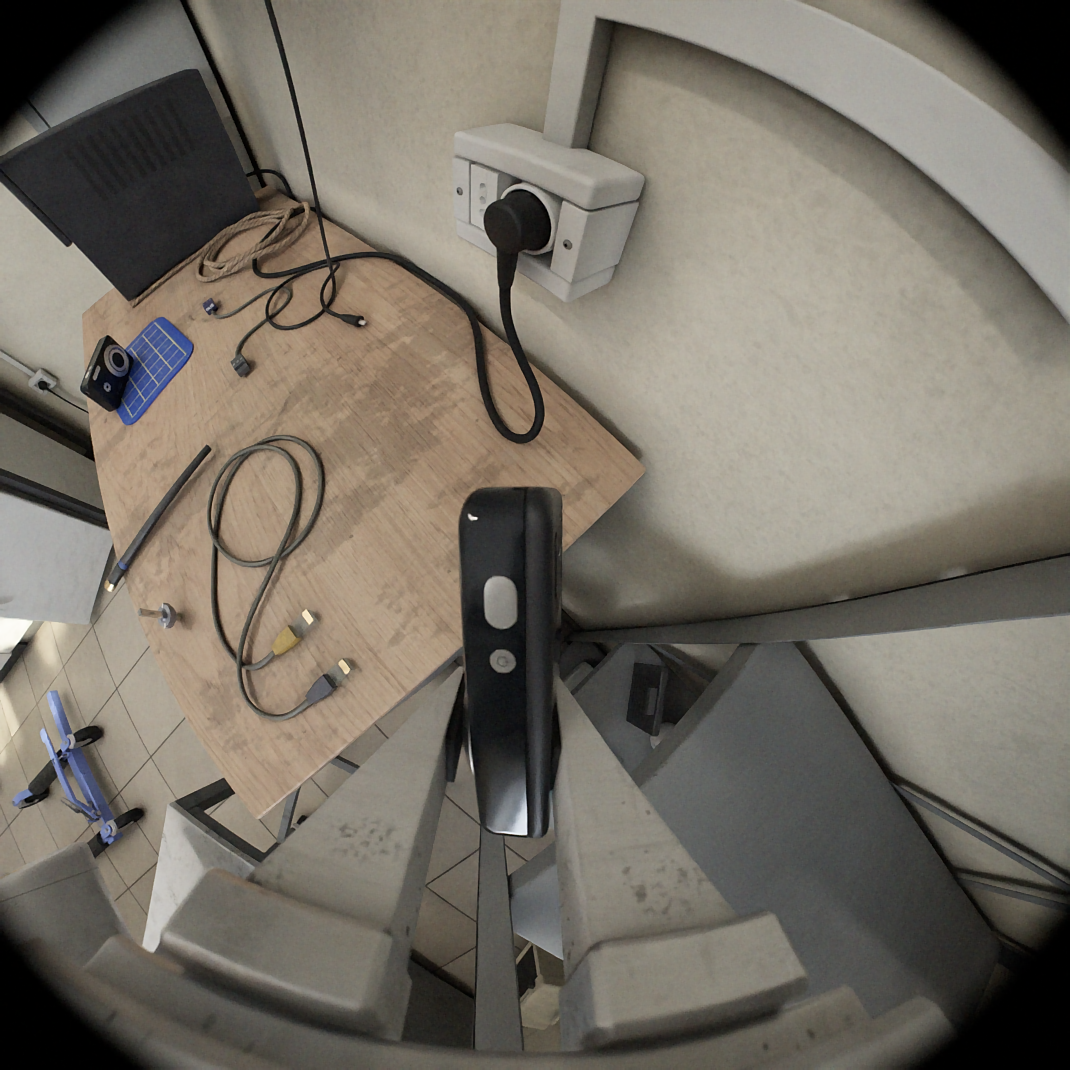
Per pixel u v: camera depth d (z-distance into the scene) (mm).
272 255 351
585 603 825
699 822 229
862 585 194
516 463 294
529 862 233
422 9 90
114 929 130
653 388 251
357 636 248
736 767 244
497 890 212
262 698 225
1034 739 96
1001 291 51
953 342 75
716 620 379
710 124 86
